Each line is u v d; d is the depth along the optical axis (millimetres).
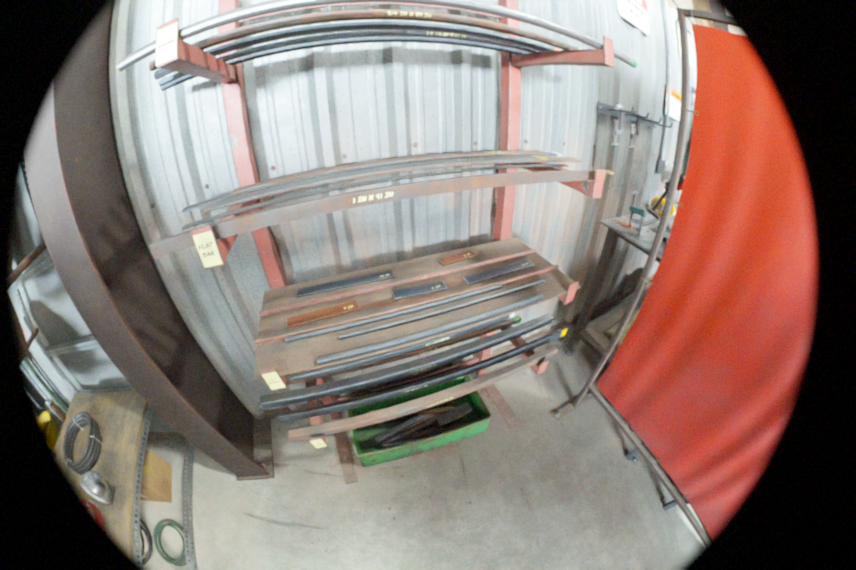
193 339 922
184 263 785
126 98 431
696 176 519
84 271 343
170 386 583
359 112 764
